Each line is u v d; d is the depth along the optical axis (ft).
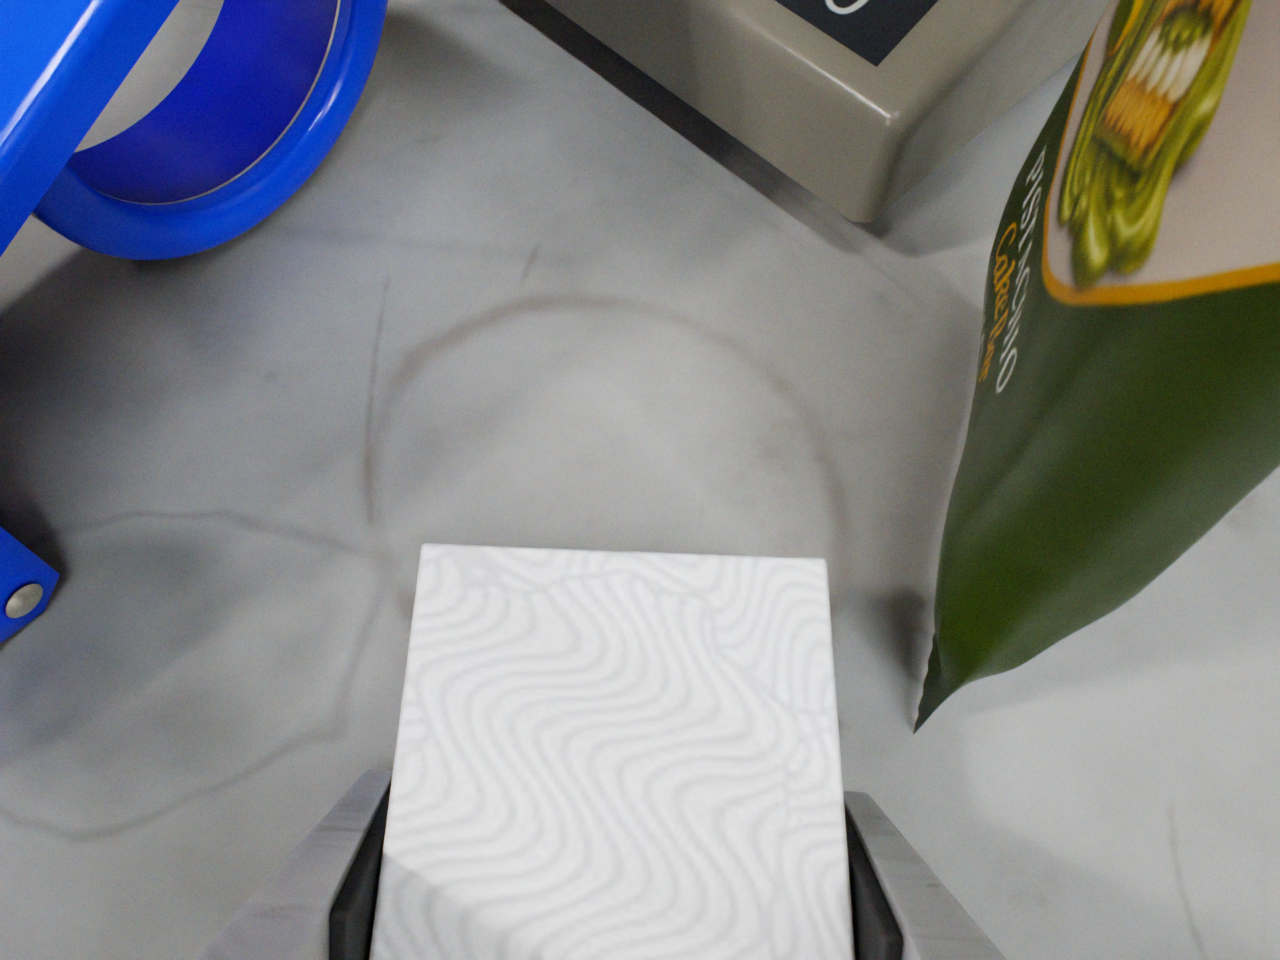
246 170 0.621
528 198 0.672
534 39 0.743
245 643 0.527
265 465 0.574
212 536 0.553
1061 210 0.379
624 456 0.585
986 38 0.561
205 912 0.467
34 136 0.383
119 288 0.627
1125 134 0.319
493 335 0.621
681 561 0.458
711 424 0.597
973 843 0.493
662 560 0.458
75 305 0.620
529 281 0.641
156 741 0.502
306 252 0.645
